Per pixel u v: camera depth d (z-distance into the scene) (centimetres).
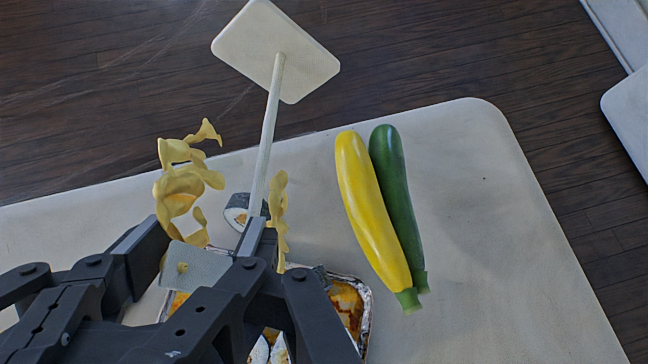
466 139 53.1
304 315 10.8
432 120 54.0
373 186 39.8
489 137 53.3
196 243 18.2
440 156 52.0
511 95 143.7
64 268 45.6
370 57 148.4
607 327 44.8
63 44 147.2
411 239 38.9
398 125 53.6
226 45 24.3
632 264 122.0
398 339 43.7
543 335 44.2
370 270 46.4
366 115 139.2
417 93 143.1
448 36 153.0
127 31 150.1
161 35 149.8
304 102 140.5
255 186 19.5
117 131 134.5
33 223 47.5
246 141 134.3
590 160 134.8
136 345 9.7
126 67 144.1
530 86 145.3
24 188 126.3
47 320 9.7
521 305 45.3
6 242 46.6
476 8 158.5
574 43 153.1
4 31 148.6
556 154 135.3
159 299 44.6
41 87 140.2
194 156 18.7
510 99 143.0
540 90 144.8
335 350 9.6
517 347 43.7
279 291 12.6
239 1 156.9
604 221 126.9
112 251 13.9
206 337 9.5
